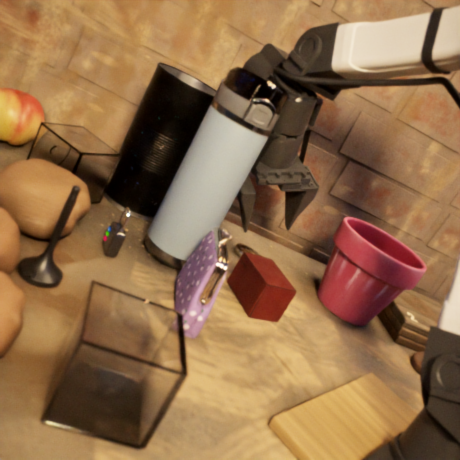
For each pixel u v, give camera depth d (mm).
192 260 609
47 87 844
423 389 501
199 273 557
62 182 574
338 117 914
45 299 494
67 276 546
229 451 441
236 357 569
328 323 767
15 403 377
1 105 717
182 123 710
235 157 617
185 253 660
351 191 971
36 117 741
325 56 625
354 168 952
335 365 666
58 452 359
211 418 465
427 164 965
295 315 735
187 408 461
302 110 670
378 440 539
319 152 935
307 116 683
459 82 909
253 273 673
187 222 643
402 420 599
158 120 708
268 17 835
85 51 828
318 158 940
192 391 484
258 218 977
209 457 424
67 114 861
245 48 851
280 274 693
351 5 841
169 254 658
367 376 651
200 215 641
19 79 835
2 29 804
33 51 820
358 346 749
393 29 575
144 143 721
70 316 491
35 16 802
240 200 777
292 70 650
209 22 832
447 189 990
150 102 711
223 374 530
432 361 488
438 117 932
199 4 815
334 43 618
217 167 619
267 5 828
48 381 409
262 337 636
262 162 734
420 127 936
